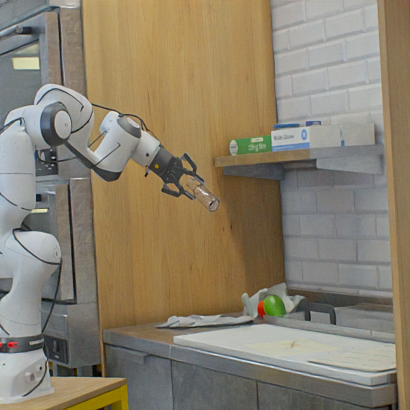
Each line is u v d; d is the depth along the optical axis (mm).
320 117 3922
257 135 4127
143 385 3577
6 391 2942
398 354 2499
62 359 3860
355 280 3789
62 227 3806
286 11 4067
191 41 4008
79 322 3826
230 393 3079
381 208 3641
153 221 3933
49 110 3078
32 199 3051
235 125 4085
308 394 2737
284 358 2846
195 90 4013
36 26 3864
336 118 3833
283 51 4105
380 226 3650
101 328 3840
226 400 3102
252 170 4080
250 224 4109
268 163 4100
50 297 3894
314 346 3006
